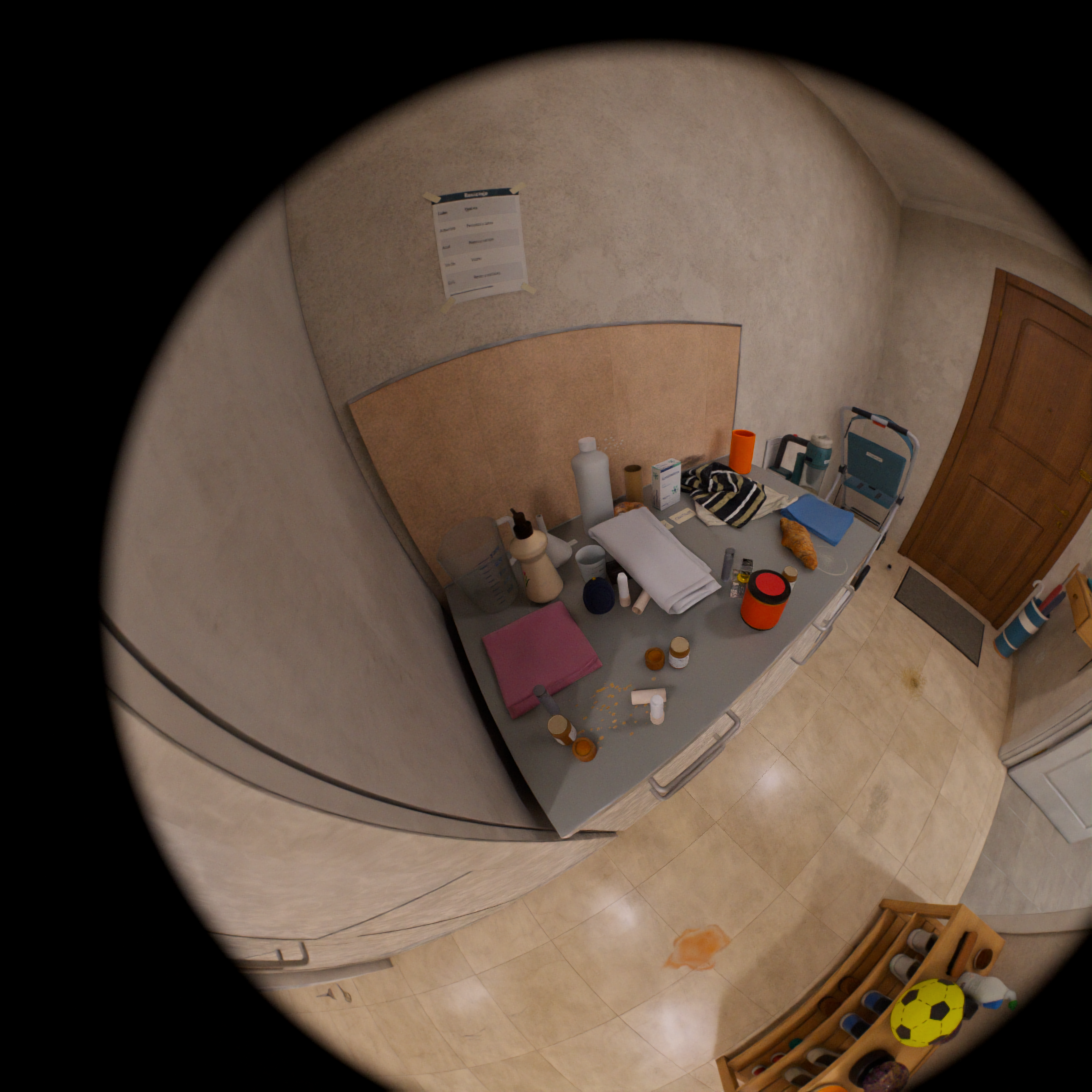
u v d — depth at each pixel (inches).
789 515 27.91
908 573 71.85
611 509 25.42
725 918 29.04
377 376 11.72
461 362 14.60
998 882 18.56
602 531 21.67
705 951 25.70
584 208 11.16
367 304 8.32
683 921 29.24
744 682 17.46
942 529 62.95
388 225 5.45
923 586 68.34
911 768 39.60
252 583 3.19
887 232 24.49
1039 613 37.71
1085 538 25.39
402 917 8.18
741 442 31.26
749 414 36.69
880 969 14.07
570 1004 19.31
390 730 6.89
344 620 7.14
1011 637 46.69
